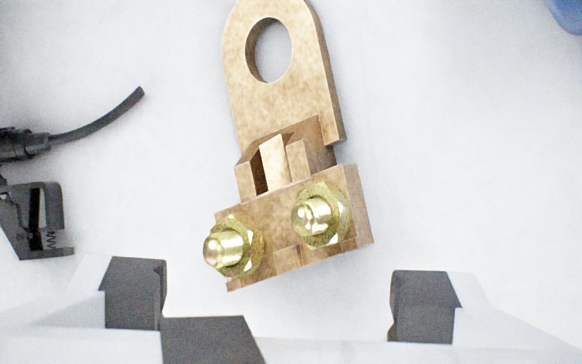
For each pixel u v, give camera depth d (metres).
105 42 0.250
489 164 0.207
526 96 0.203
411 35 0.214
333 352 0.102
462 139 0.210
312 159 0.207
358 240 0.199
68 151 0.256
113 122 0.249
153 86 0.244
